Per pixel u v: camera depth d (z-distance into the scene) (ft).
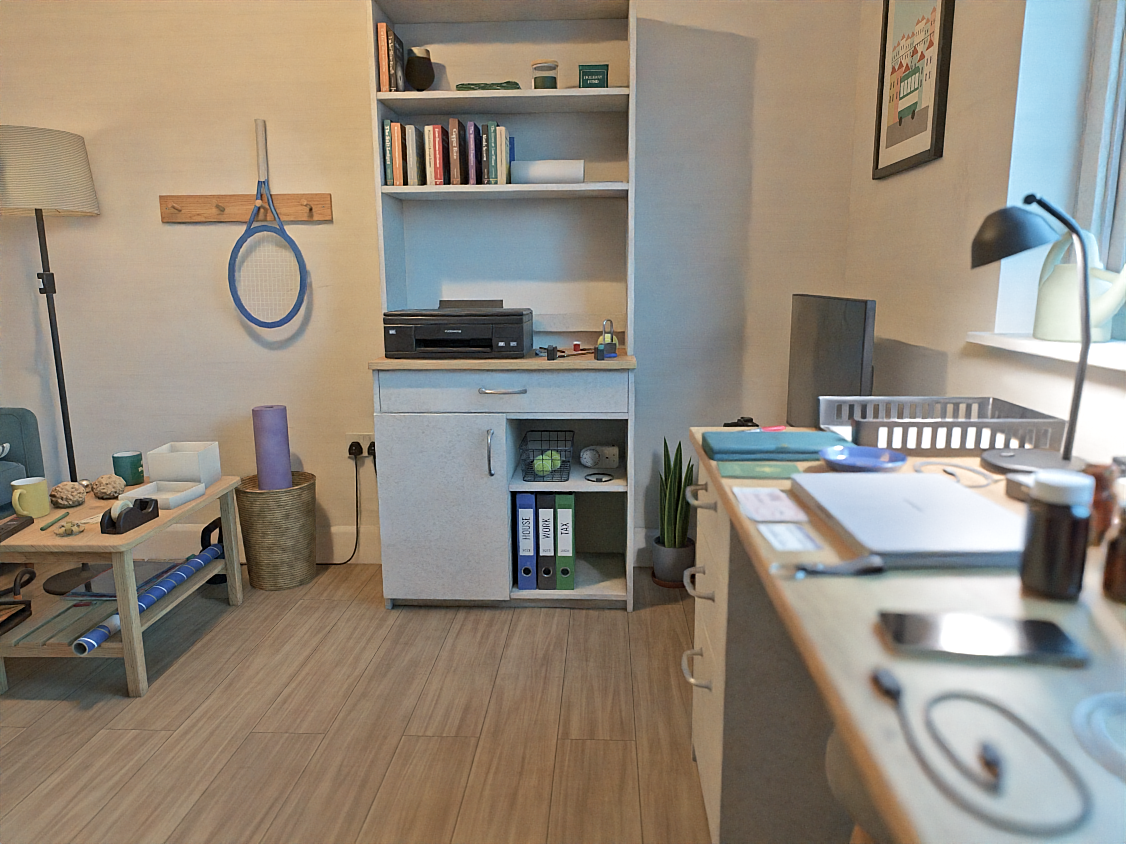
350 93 8.496
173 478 7.570
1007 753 1.630
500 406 7.688
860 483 3.487
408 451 7.753
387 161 7.813
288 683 6.668
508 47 8.228
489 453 7.563
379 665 6.967
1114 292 4.156
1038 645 2.040
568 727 5.986
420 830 4.881
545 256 8.725
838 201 8.463
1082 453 4.322
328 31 8.386
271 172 8.697
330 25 8.374
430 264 8.804
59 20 8.499
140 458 7.866
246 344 9.082
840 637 2.157
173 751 5.718
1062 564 2.347
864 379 6.004
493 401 7.682
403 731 5.949
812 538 2.959
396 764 5.546
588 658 7.067
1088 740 1.654
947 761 1.604
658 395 8.961
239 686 6.625
